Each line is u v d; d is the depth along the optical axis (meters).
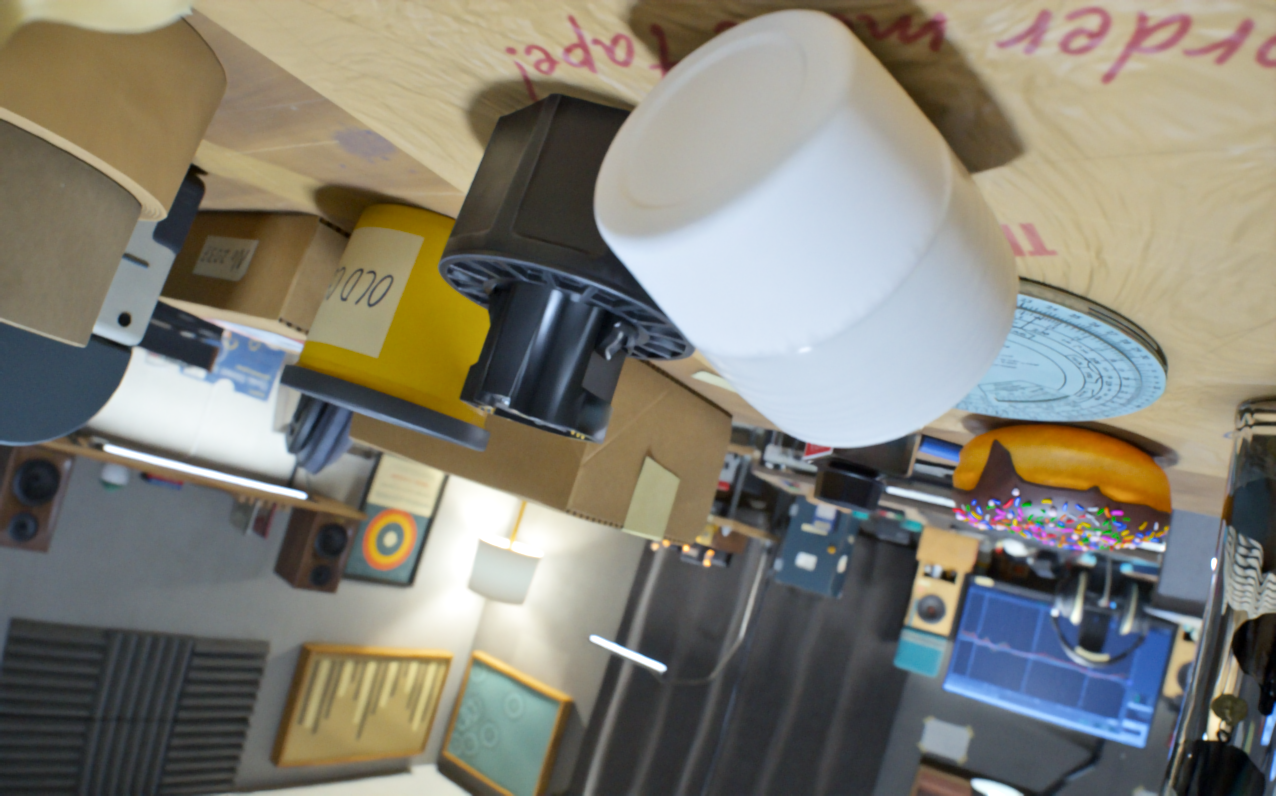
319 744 2.578
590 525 3.161
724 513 2.277
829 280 0.103
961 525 1.856
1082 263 0.163
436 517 2.996
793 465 2.064
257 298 0.334
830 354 0.113
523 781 2.868
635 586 2.910
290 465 2.415
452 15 0.144
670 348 0.191
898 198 0.100
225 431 2.197
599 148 0.161
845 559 2.328
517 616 3.218
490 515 3.293
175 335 1.668
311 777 2.627
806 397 0.124
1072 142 0.122
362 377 0.263
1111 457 0.271
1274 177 0.106
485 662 3.166
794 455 2.021
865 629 2.352
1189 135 0.107
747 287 0.105
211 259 0.369
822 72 0.096
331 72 0.183
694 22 0.126
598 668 2.922
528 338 0.168
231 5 0.158
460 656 3.258
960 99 0.123
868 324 0.109
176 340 1.673
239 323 0.383
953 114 0.127
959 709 2.175
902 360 0.115
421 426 0.266
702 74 0.122
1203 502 0.349
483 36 0.149
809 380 0.119
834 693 2.367
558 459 0.408
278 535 2.408
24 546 1.547
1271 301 0.143
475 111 0.185
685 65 0.125
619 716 2.719
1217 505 0.345
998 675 1.929
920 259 0.105
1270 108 0.092
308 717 2.524
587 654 2.969
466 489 3.143
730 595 2.710
